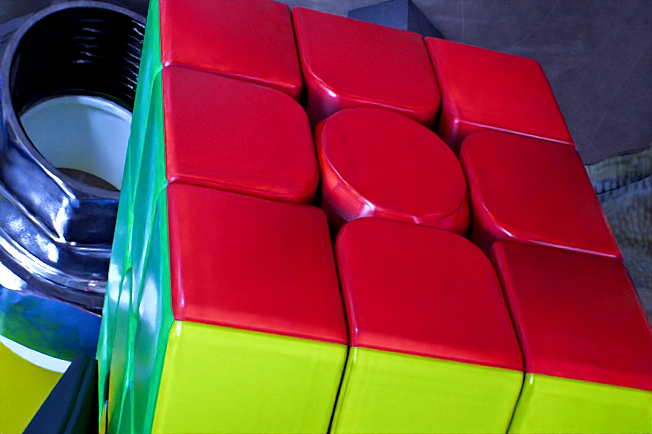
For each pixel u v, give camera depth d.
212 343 0.118
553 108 0.166
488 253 0.145
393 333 0.124
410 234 0.136
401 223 0.137
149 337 0.126
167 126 0.138
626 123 0.365
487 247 0.145
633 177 0.244
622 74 0.355
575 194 0.152
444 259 0.135
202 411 0.122
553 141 0.160
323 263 0.128
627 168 0.246
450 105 0.159
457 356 0.125
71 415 0.147
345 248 0.131
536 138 0.160
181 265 0.122
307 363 0.121
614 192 0.243
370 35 0.165
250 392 0.122
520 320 0.131
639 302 0.141
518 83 0.168
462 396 0.126
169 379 0.120
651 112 0.362
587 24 0.345
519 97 0.165
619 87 0.357
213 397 0.121
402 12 0.340
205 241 0.125
